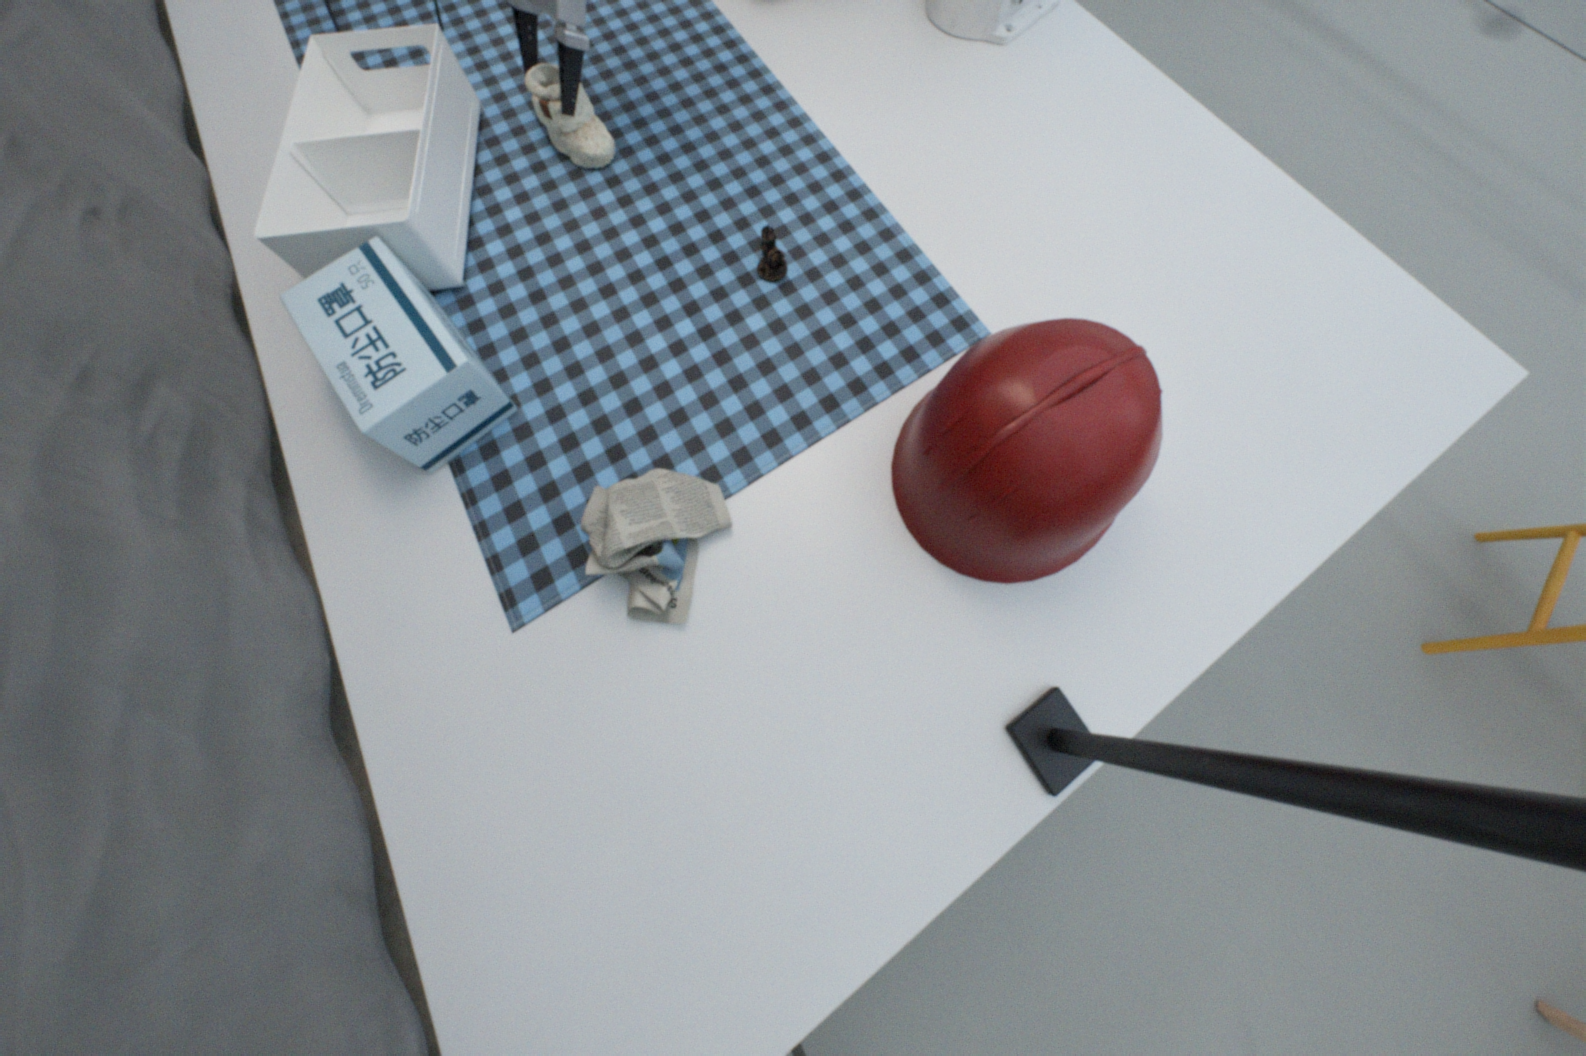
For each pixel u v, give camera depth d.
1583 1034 0.971
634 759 0.419
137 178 0.516
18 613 0.272
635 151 0.656
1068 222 0.627
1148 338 0.570
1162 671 0.449
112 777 0.280
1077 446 0.366
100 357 0.390
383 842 0.453
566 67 0.558
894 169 0.653
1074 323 0.410
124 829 0.270
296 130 0.542
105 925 0.247
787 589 0.468
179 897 0.277
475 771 0.414
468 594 0.462
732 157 0.655
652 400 0.532
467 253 0.595
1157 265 0.606
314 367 0.541
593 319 0.566
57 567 0.295
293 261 0.506
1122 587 0.473
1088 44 0.746
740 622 0.457
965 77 0.717
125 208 0.486
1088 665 0.449
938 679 0.443
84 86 0.517
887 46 0.738
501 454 0.509
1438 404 0.546
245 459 0.478
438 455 0.490
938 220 0.625
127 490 0.362
